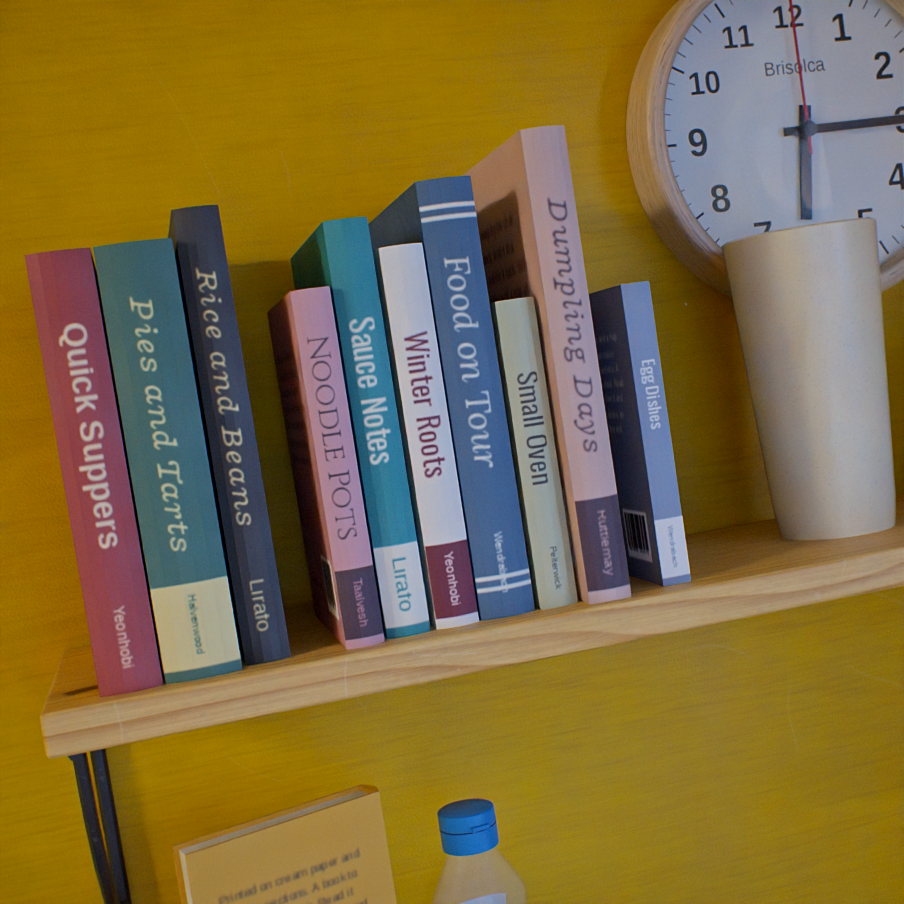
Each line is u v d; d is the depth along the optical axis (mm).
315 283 772
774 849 978
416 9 897
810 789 984
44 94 841
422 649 705
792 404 833
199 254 694
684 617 740
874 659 994
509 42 913
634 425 762
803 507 843
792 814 981
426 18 899
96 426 675
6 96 836
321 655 705
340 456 705
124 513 681
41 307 669
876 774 997
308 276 796
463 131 907
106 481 677
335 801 786
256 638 707
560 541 743
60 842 856
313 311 699
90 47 847
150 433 681
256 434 879
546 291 726
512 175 748
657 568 764
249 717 684
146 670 685
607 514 736
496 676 923
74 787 857
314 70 882
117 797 864
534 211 724
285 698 688
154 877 871
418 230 732
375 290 716
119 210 854
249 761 884
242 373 703
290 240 881
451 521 728
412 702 909
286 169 879
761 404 854
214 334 697
